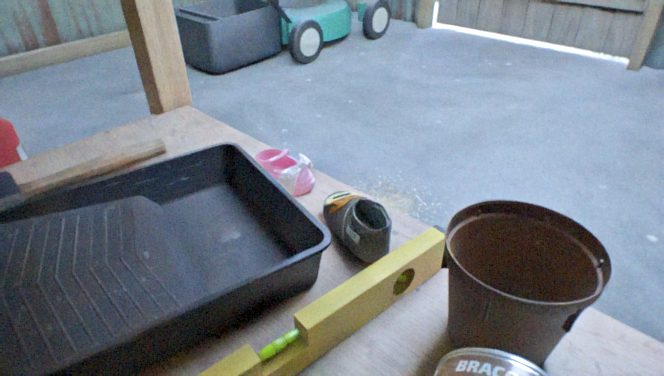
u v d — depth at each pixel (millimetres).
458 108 1447
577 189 1050
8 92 1687
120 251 495
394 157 1199
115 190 581
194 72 1810
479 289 336
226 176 661
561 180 1084
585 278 374
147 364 408
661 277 811
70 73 1847
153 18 806
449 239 395
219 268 516
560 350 416
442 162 1170
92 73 1838
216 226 581
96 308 421
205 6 1918
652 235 907
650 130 1285
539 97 1503
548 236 410
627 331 431
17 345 379
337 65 1830
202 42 1687
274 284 447
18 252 480
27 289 435
